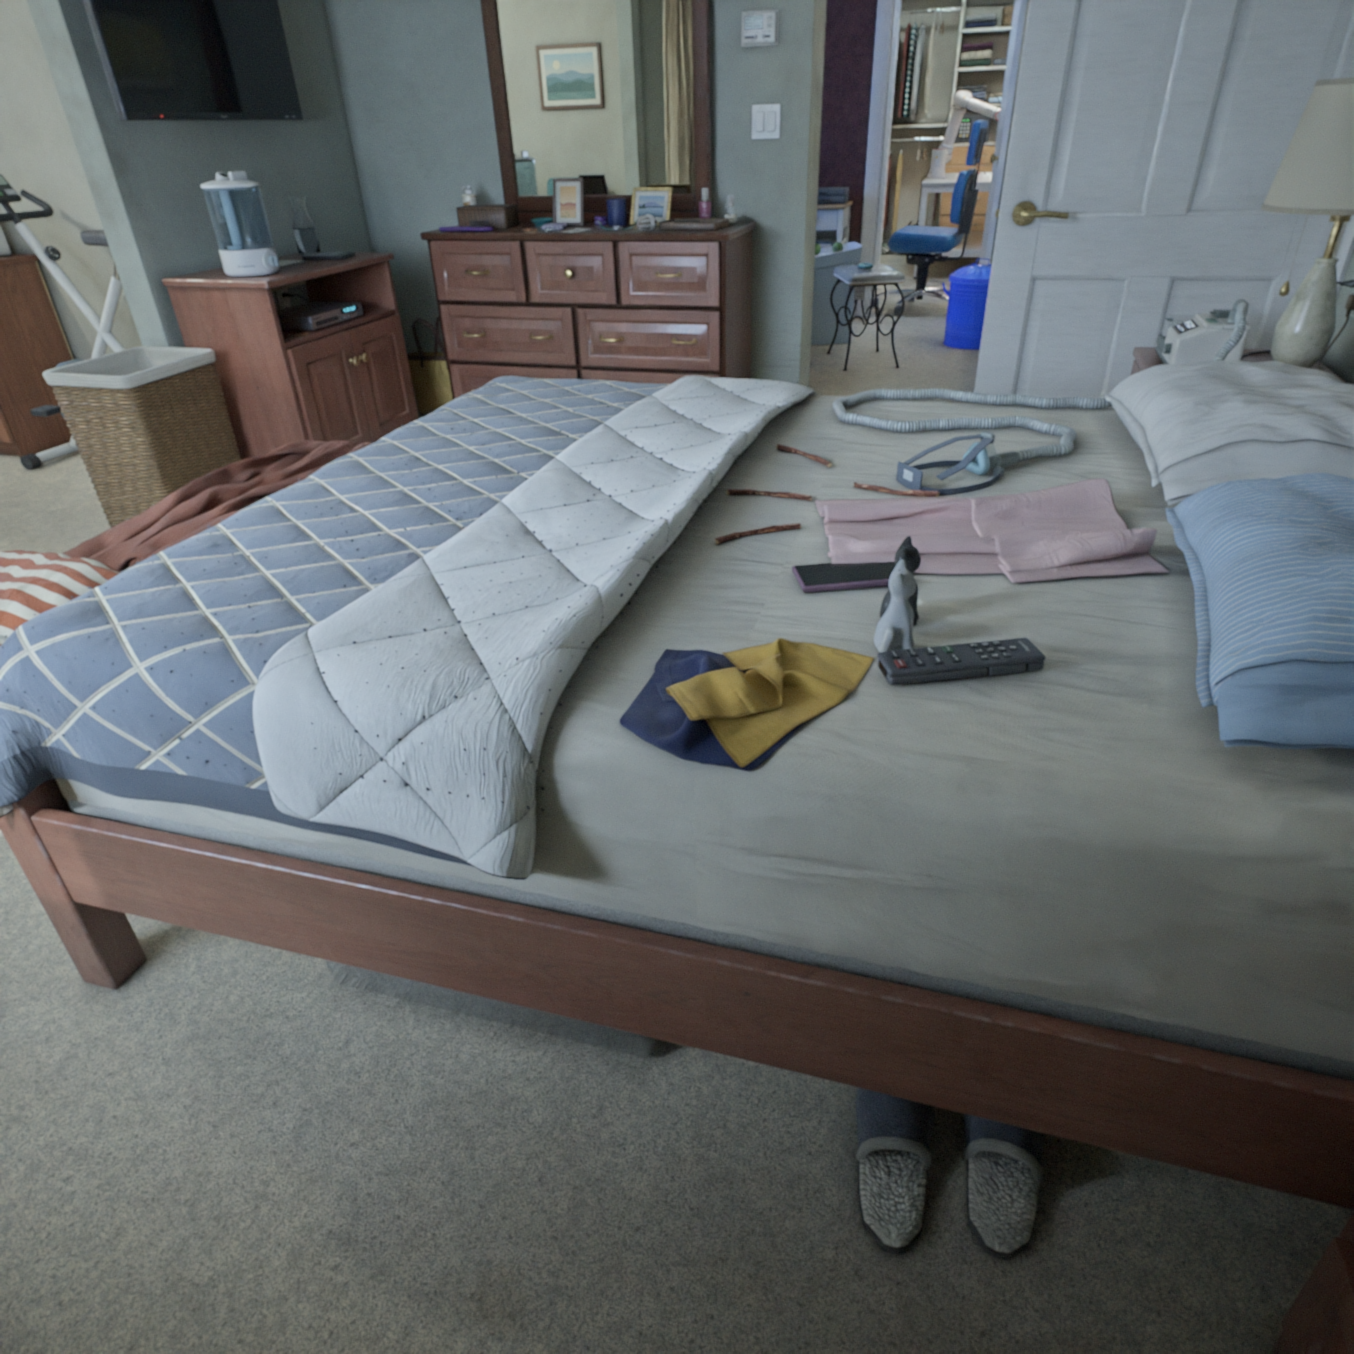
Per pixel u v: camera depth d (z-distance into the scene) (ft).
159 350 10.758
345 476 5.619
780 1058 3.633
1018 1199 3.789
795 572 4.254
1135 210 8.139
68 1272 3.723
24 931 5.326
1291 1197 3.841
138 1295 3.640
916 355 17.568
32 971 5.068
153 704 3.751
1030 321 8.818
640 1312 3.529
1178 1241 3.702
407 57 12.723
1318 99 6.037
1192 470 4.796
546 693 3.320
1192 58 7.499
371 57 12.858
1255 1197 3.844
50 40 9.399
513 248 12.003
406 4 12.391
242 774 3.804
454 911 3.754
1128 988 3.074
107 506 10.495
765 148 12.024
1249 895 2.762
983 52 27.528
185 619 4.002
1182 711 3.257
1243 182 7.816
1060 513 4.774
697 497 4.754
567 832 3.474
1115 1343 3.405
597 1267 3.670
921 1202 3.788
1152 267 8.293
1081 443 5.908
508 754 3.250
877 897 3.190
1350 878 2.667
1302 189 6.142
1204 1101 3.097
